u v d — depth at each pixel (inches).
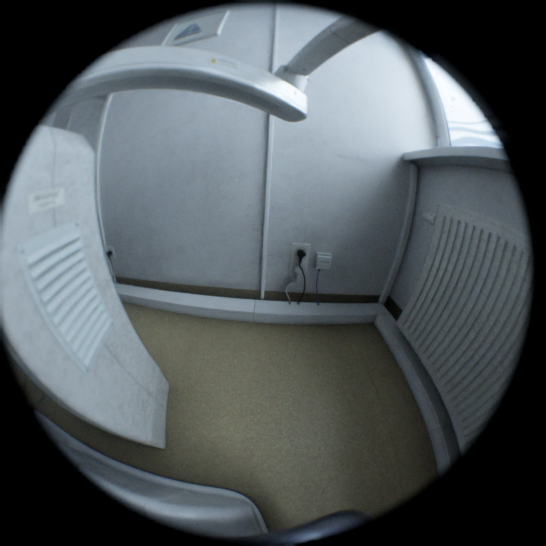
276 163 21.45
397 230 24.48
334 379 18.42
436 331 11.94
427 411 7.96
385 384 15.79
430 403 8.28
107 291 7.81
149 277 32.09
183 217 25.85
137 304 30.11
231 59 3.72
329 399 15.64
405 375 15.82
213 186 23.40
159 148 19.55
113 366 6.60
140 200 24.05
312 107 16.08
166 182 22.78
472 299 6.78
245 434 11.72
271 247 27.89
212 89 5.70
